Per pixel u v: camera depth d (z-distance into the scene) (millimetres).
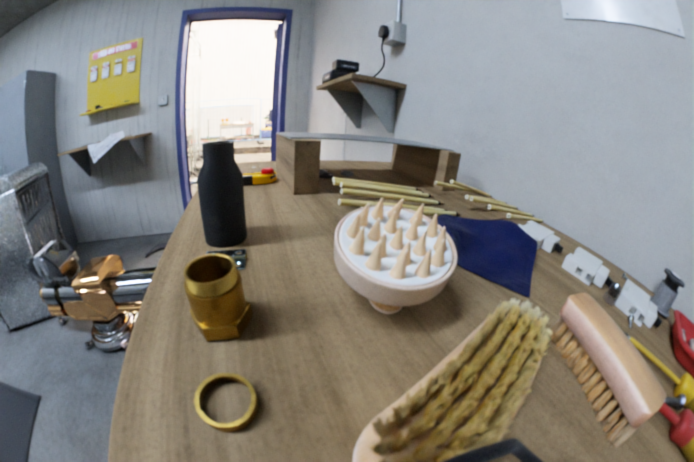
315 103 1808
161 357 107
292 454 74
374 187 391
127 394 78
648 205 167
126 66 1242
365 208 164
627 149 193
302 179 388
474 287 193
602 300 158
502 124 469
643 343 84
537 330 103
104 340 794
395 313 164
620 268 220
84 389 554
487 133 518
